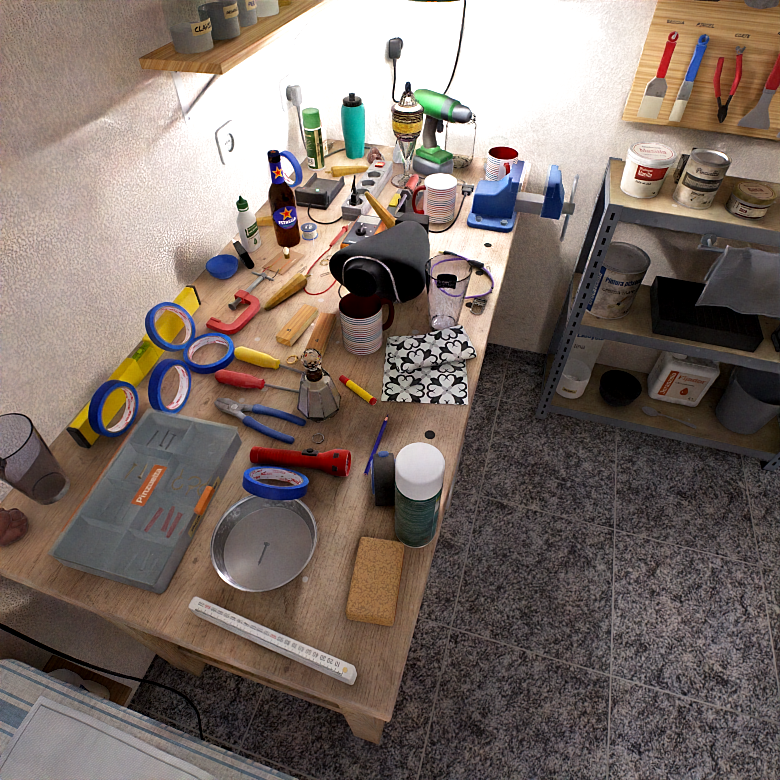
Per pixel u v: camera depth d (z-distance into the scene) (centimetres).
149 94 92.1
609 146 145.7
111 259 92.6
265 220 128.7
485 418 199.0
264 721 132.9
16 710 61.5
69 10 72.9
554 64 134.8
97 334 93.3
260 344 101.6
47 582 70.3
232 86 115.5
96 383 95.8
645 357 197.3
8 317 75.2
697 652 142.2
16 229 73.3
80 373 91.4
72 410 91.4
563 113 143.0
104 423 87.7
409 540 71.4
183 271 113.9
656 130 138.9
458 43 137.9
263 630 62.9
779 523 167.7
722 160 121.0
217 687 138.3
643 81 128.9
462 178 146.3
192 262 116.3
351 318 92.4
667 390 186.2
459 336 98.2
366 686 61.6
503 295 196.2
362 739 130.0
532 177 159.3
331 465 78.7
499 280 114.4
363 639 65.2
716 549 162.3
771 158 134.9
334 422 88.5
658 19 118.5
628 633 146.1
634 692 136.0
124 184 91.5
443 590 155.4
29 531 75.4
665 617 148.8
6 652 87.6
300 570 67.3
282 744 129.4
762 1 106.4
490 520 170.6
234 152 120.9
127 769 57.3
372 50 145.7
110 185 88.4
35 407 83.5
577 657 142.2
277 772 57.9
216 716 133.7
